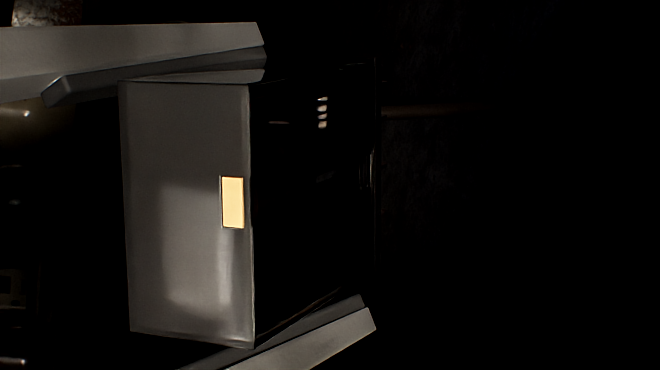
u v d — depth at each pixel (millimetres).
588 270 1624
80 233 1358
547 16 1830
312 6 3173
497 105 1858
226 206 114
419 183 2271
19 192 1460
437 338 2101
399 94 2436
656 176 1489
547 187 1767
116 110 1702
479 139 2024
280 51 3460
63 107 1579
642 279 1493
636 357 1486
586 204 1650
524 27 1905
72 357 1288
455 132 2129
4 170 1476
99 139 1577
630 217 1537
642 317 1484
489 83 2011
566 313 1669
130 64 127
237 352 125
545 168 1780
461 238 2050
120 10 4158
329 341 134
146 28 129
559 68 1773
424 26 2341
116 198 6871
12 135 1566
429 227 2197
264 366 126
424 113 1838
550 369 1695
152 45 129
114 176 7090
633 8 1588
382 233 2440
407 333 2242
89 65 122
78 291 1307
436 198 2180
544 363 1714
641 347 1478
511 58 1938
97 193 1510
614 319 1546
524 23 1906
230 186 113
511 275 1848
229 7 4273
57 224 1493
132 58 126
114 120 4578
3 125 1559
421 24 2359
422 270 2206
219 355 123
